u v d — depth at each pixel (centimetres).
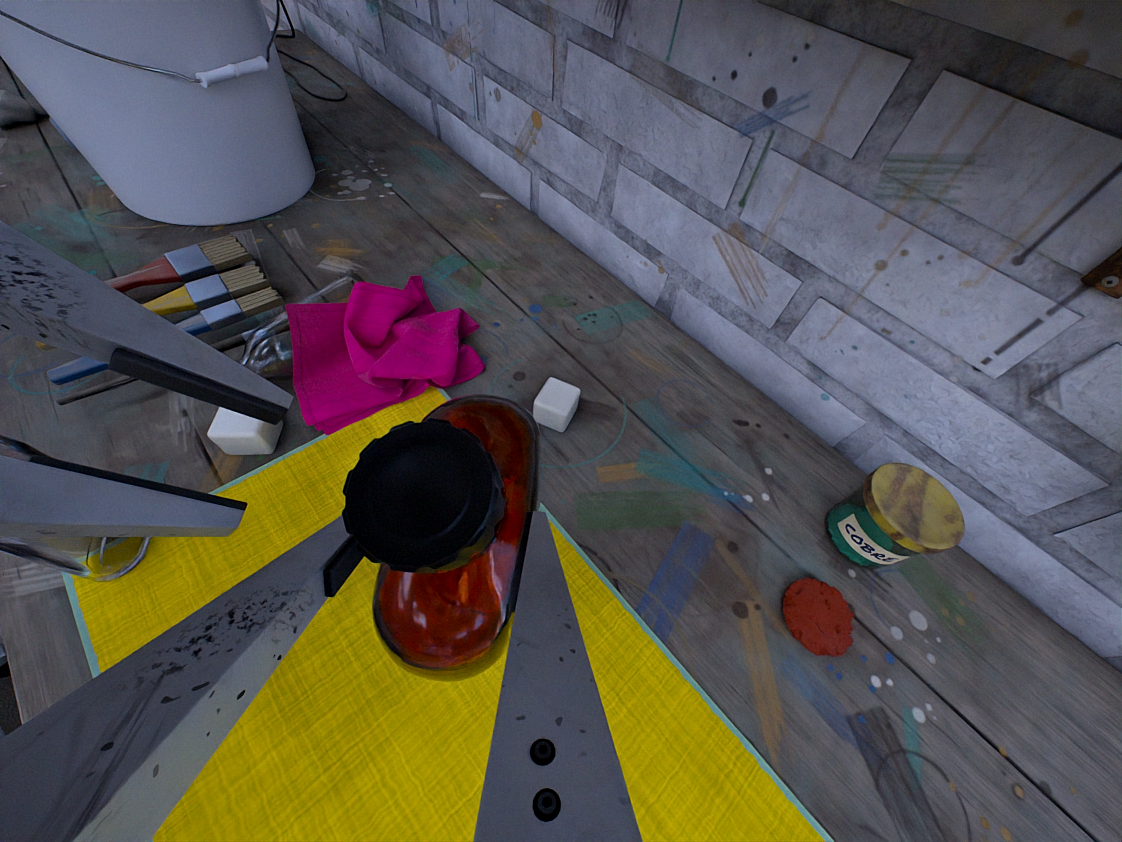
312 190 69.2
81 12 42.0
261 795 29.1
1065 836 33.5
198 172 55.5
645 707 34.6
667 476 47.3
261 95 55.9
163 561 36.3
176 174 54.9
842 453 52.7
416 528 8.6
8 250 8.1
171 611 34.4
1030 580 43.5
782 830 31.4
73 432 41.8
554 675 7.3
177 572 36.0
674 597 40.1
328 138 79.0
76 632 33.0
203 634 7.3
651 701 35.0
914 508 38.7
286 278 57.3
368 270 60.2
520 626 8.3
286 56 96.9
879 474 40.2
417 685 33.6
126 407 44.0
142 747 5.6
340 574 9.7
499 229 69.6
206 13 47.3
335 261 60.3
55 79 45.9
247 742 30.5
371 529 8.5
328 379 48.7
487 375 52.2
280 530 38.9
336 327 48.5
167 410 44.3
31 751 5.4
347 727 31.7
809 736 35.1
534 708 6.7
